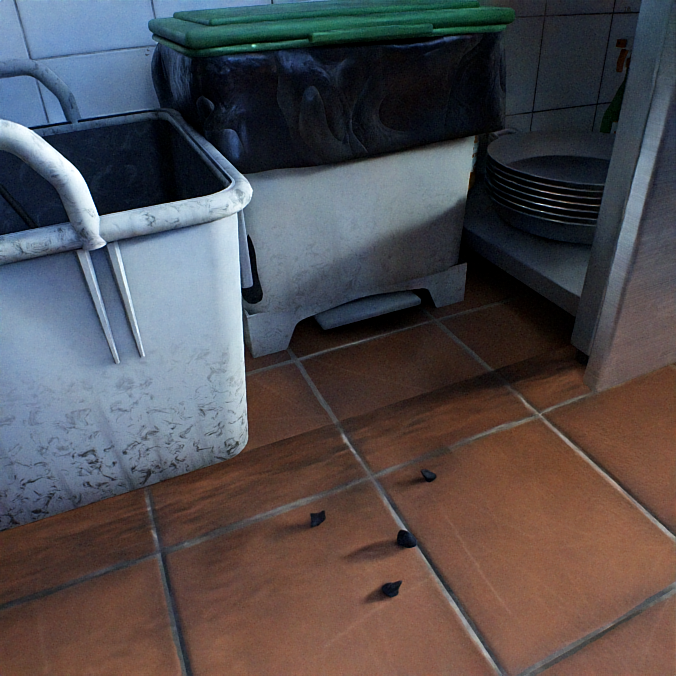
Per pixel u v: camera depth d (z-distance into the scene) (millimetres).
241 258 582
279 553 565
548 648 472
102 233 442
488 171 1013
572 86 1286
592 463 647
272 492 632
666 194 401
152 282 501
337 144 703
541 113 1290
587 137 1090
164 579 544
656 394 744
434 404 745
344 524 592
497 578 531
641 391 751
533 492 616
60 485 589
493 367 810
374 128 720
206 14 679
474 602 512
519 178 894
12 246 420
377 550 564
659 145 377
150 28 801
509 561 546
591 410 724
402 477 644
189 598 526
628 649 466
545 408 731
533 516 589
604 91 1331
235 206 483
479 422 715
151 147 838
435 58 696
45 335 486
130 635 496
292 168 716
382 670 464
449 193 838
